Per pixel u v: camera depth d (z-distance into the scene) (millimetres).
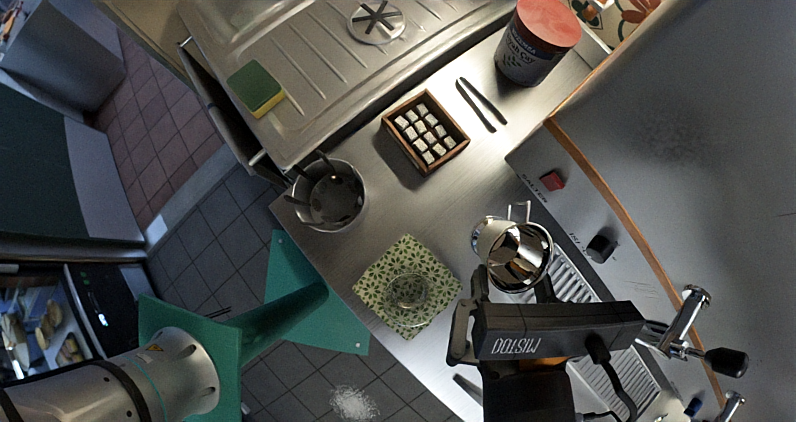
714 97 105
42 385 96
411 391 1186
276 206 424
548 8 356
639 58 137
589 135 225
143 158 1327
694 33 94
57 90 971
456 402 381
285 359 1188
